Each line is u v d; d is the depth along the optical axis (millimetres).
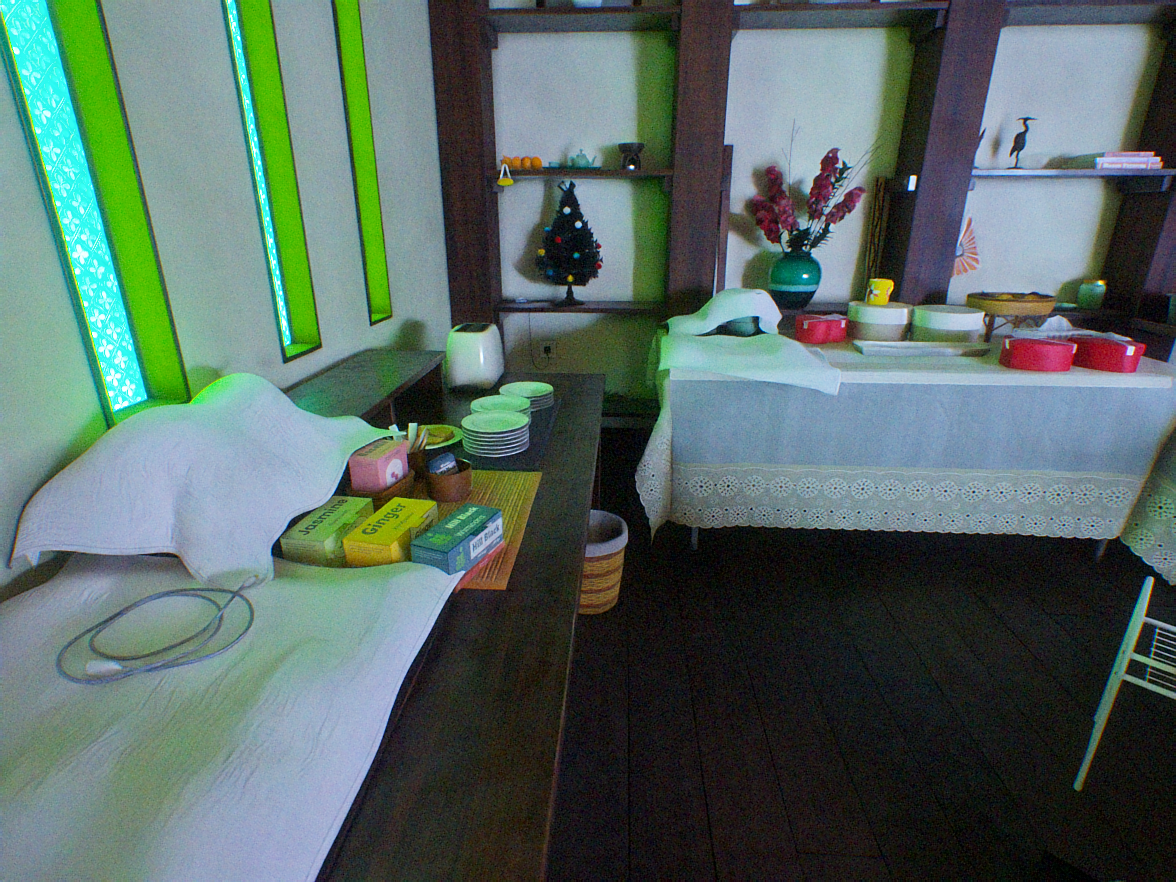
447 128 2650
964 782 1425
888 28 2662
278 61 1432
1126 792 1401
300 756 568
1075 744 1528
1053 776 1440
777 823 1327
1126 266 2800
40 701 603
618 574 2006
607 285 3109
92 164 1021
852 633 1933
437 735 663
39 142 939
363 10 1897
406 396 1902
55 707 597
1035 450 2115
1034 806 1367
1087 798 1386
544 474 1332
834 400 2095
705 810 1356
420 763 629
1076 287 2980
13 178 825
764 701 1661
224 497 853
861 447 2147
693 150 2622
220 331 1257
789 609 2051
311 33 1589
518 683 737
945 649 1862
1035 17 2515
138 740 559
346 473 1335
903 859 1254
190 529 832
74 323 922
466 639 814
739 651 1851
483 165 2693
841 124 2799
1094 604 2080
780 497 2231
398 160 2216
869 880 1214
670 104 2812
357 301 1901
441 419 1689
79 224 1011
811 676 1752
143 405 1121
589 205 2983
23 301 843
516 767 625
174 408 895
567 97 2827
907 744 1530
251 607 745
